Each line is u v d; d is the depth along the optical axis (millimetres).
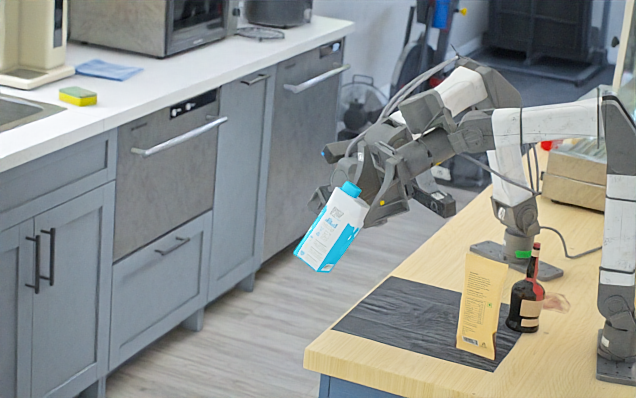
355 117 6166
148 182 3755
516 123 2140
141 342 3926
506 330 2323
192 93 3824
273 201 4630
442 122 2196
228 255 4393
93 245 3561
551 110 2127
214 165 4130
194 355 4153
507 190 2538
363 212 2137
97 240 3575
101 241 3582
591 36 8522
